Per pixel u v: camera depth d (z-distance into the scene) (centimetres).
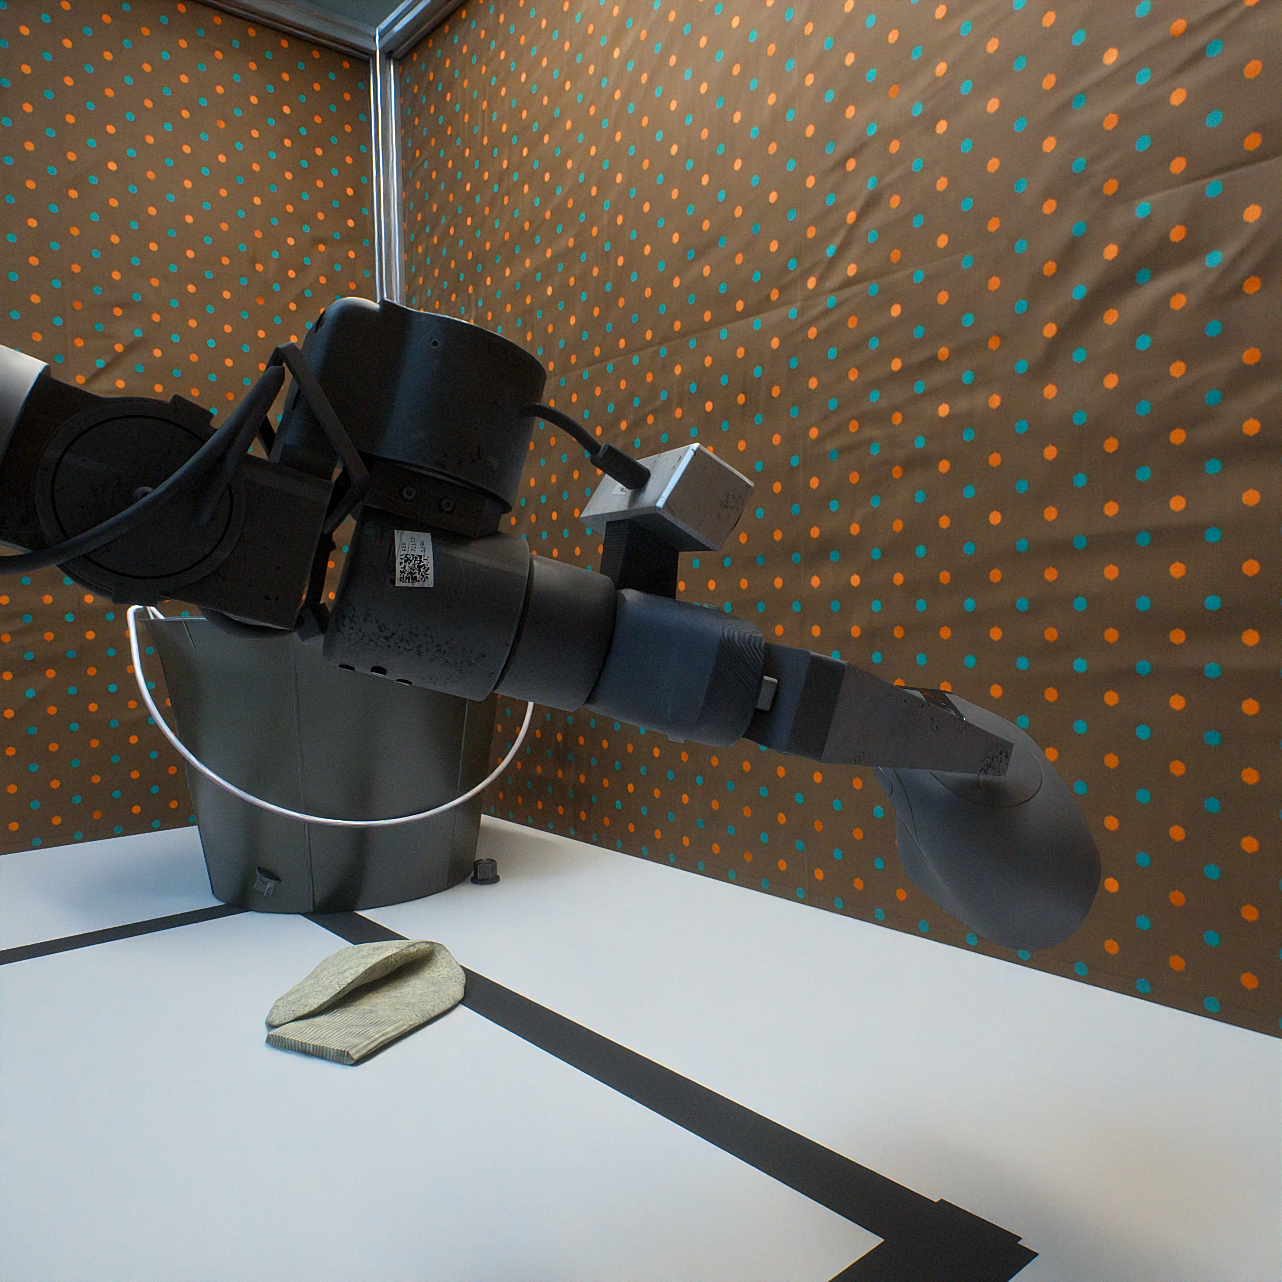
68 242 104.9
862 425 74.7
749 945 71.5
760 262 81.6
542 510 106.0
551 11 101.5
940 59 68.6
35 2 102.6
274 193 118.6
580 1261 37.7
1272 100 53.8
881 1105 48.7
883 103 72.2
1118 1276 36.3
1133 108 59.2
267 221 118.2
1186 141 57.1
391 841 81.3
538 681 32.5
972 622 68.4
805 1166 43.6
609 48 94.9
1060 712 64.0
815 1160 44.1
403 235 126.2
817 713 29.4
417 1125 47.7
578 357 100.3
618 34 93.8
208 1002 63.0
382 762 79.7
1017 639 66.0
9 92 101.3
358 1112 49.0
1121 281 60.1
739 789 85.7
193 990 65.0
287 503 28.6
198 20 112.8
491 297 111.8
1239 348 55.4
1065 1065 52.5
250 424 27.5
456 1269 37.3
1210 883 57.6
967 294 67.8
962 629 69.0
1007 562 66.3
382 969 62.1
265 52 117.7
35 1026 59.8
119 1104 50.2
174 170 111.5
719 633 29.9
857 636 75.8
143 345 109.7
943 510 69.8
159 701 111.4
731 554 85.4
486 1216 40.5
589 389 99.2
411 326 30.6
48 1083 52.6
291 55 119.7
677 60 88.0
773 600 82.0
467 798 84.8
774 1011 60.0
